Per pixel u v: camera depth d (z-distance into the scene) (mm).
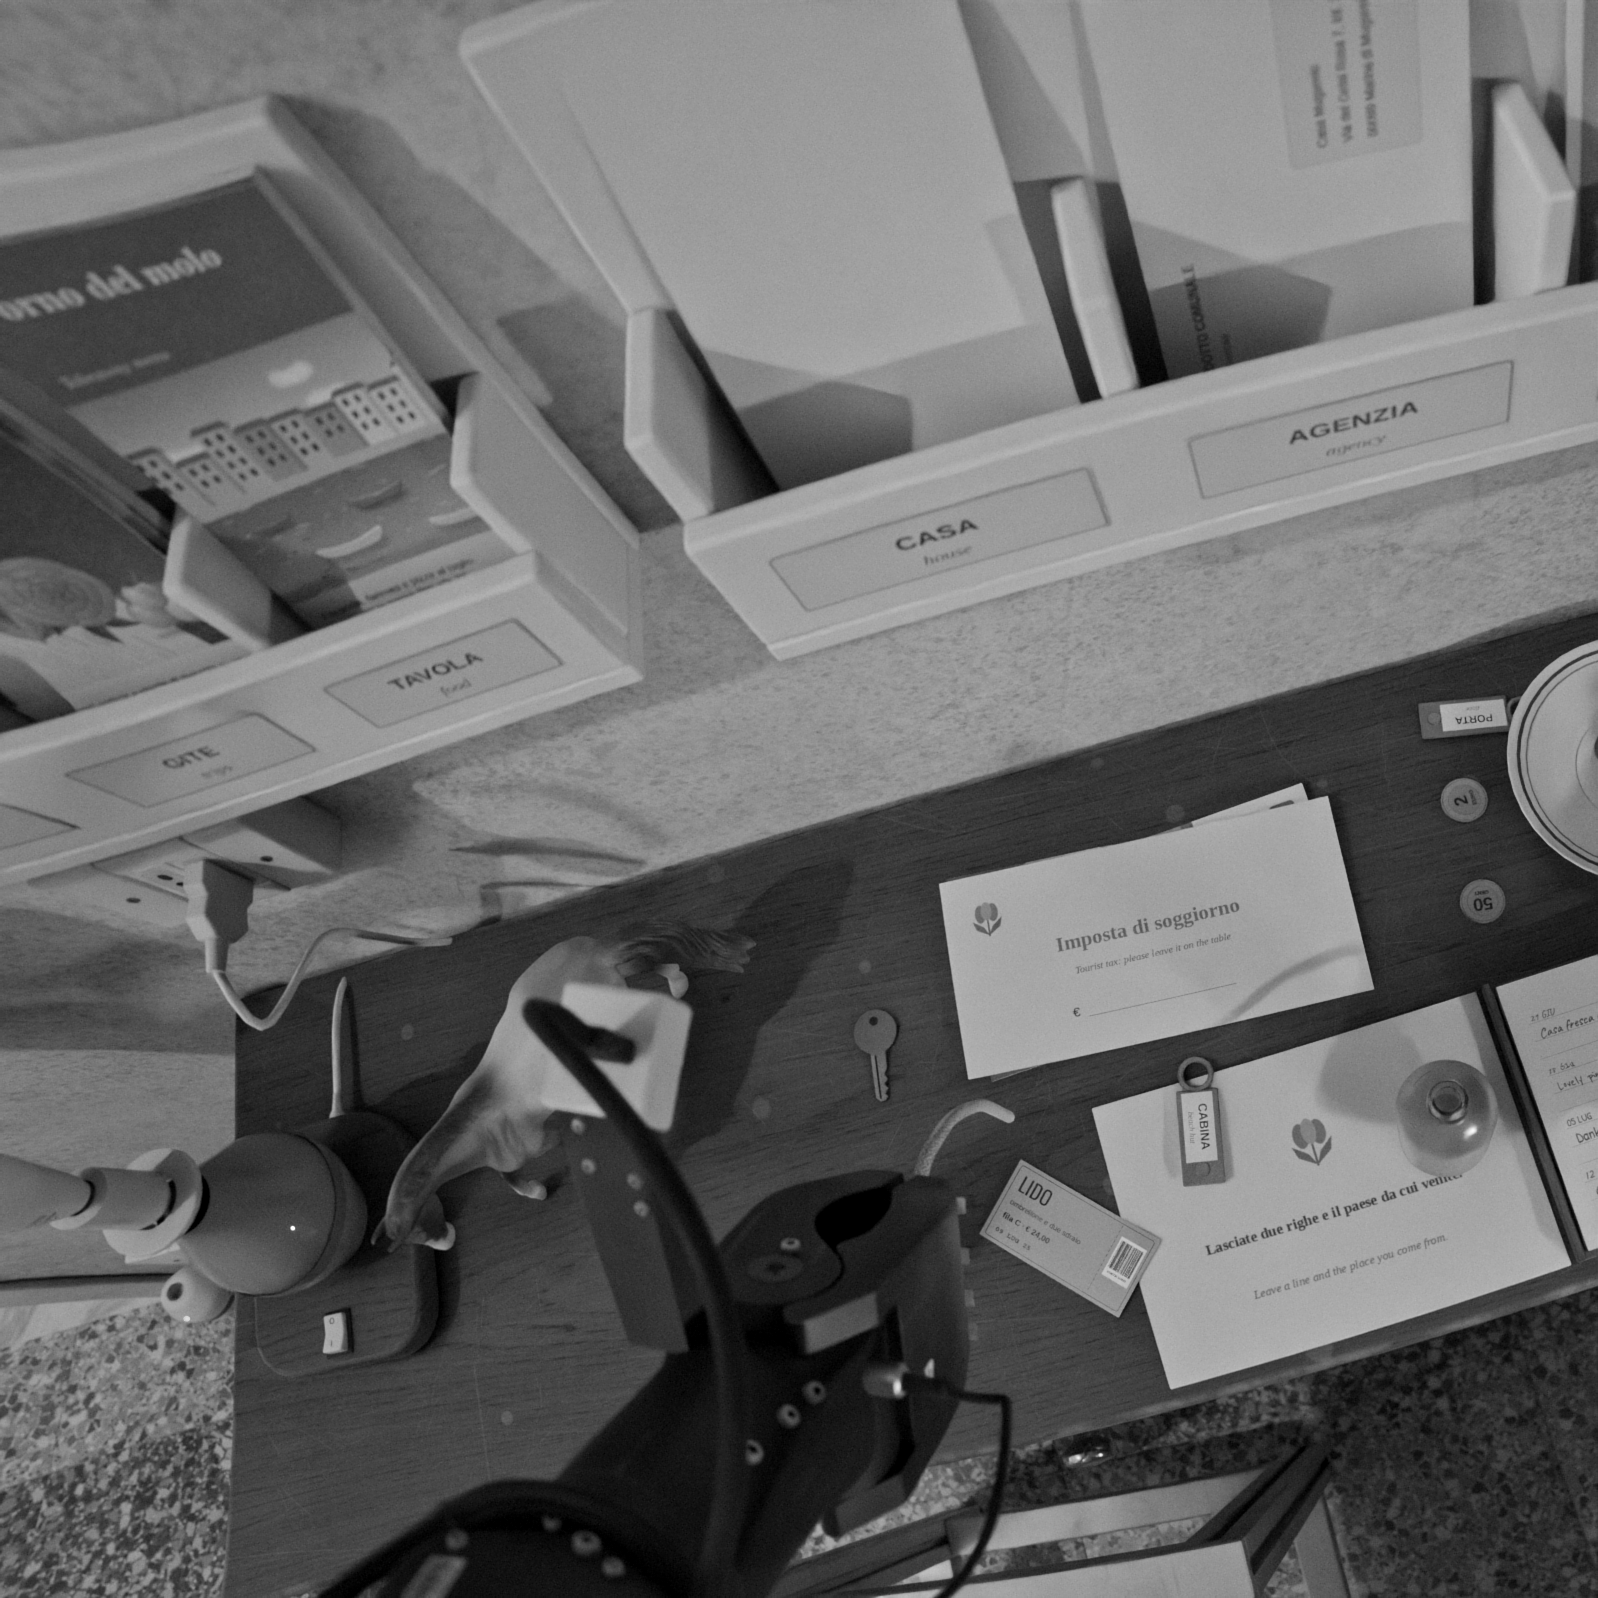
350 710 421
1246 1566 724
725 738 659
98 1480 1262
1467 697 806
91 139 280
